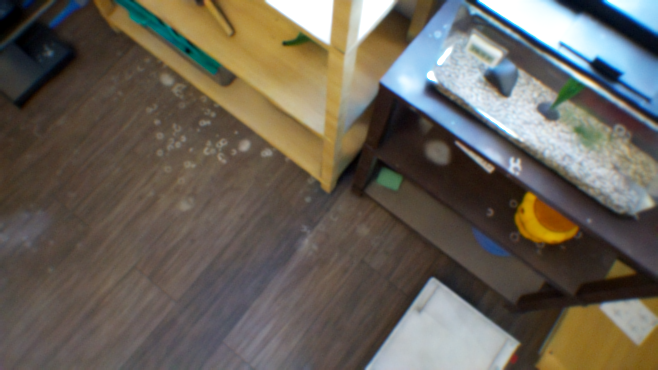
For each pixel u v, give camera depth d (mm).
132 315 1516
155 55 1671
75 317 1511
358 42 838
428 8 1138
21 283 1536
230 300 1535
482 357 1422
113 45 1778
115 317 1513
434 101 913
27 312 1512
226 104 1612
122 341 1494
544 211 1065
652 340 1425
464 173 1202
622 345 1419
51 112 1699
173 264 1562
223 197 1627
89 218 1598
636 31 635
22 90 1678
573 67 645
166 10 1303
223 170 1653
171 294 1536
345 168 1572
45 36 1779
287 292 1545
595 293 1043
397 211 1523
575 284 1132
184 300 1532
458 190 1190
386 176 1532
